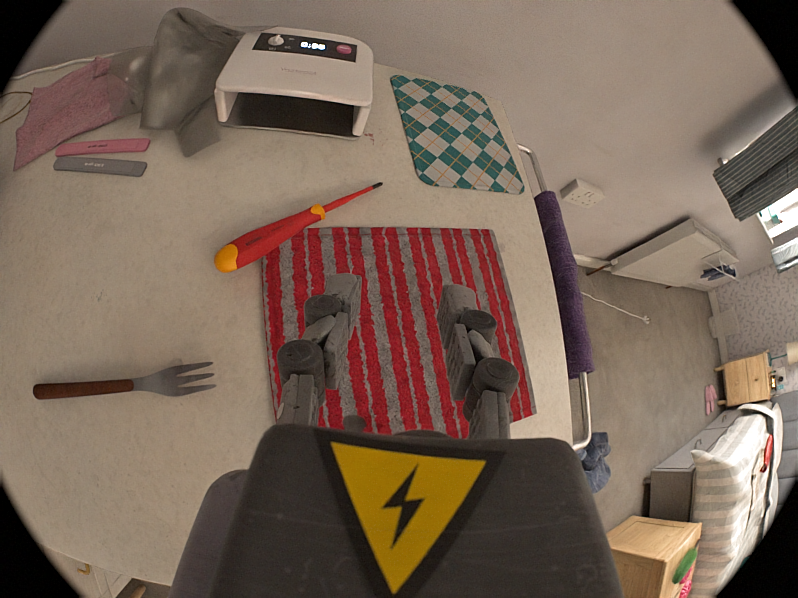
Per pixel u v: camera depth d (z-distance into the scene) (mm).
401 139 371
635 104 559
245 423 222
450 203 360
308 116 330
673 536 801
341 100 287
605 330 1474
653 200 950
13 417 131
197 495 188
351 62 310
